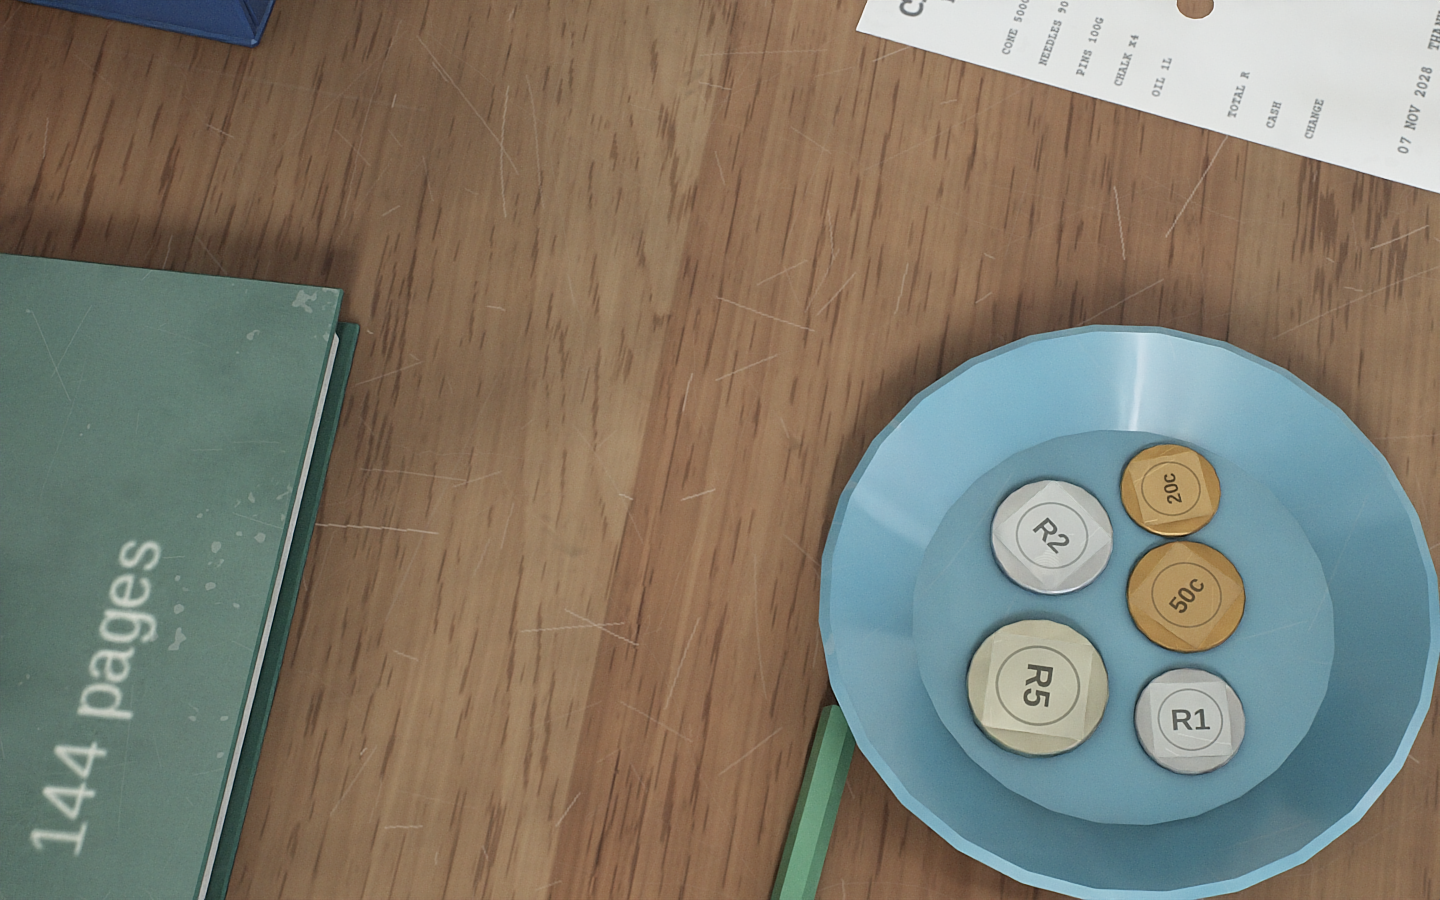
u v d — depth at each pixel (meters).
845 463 0.443
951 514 0.436
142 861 0.396
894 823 0.415
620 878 0.411
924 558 0.432
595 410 0.448
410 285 0.458
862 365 0.452
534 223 0.464
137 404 0.430
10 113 0.473
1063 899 0.410
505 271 0.460
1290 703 0.421
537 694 0.425
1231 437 0.440
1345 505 0.430
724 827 0.415
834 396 0.449
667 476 0.442
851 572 0.421
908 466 0.432
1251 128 0.473
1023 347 0.437
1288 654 0.425
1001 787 0.414
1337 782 0.407
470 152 0.470
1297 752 0.417
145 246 0.461
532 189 0.467
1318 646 0.426
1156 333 0.438
